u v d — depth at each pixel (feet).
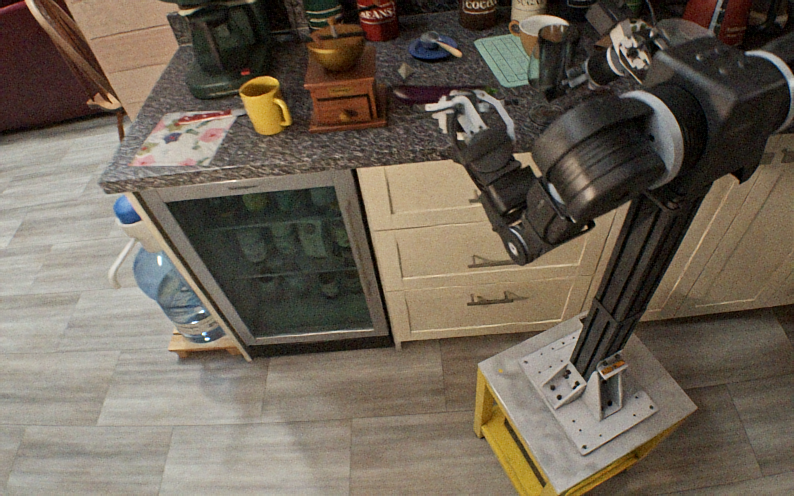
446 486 4.380
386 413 4.907
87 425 5.063
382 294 4.797
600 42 3.552
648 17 3.959
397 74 3.641
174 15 4.188
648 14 3.998
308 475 4.557
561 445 3.084
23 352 5.792
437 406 4.905
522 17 3.941
